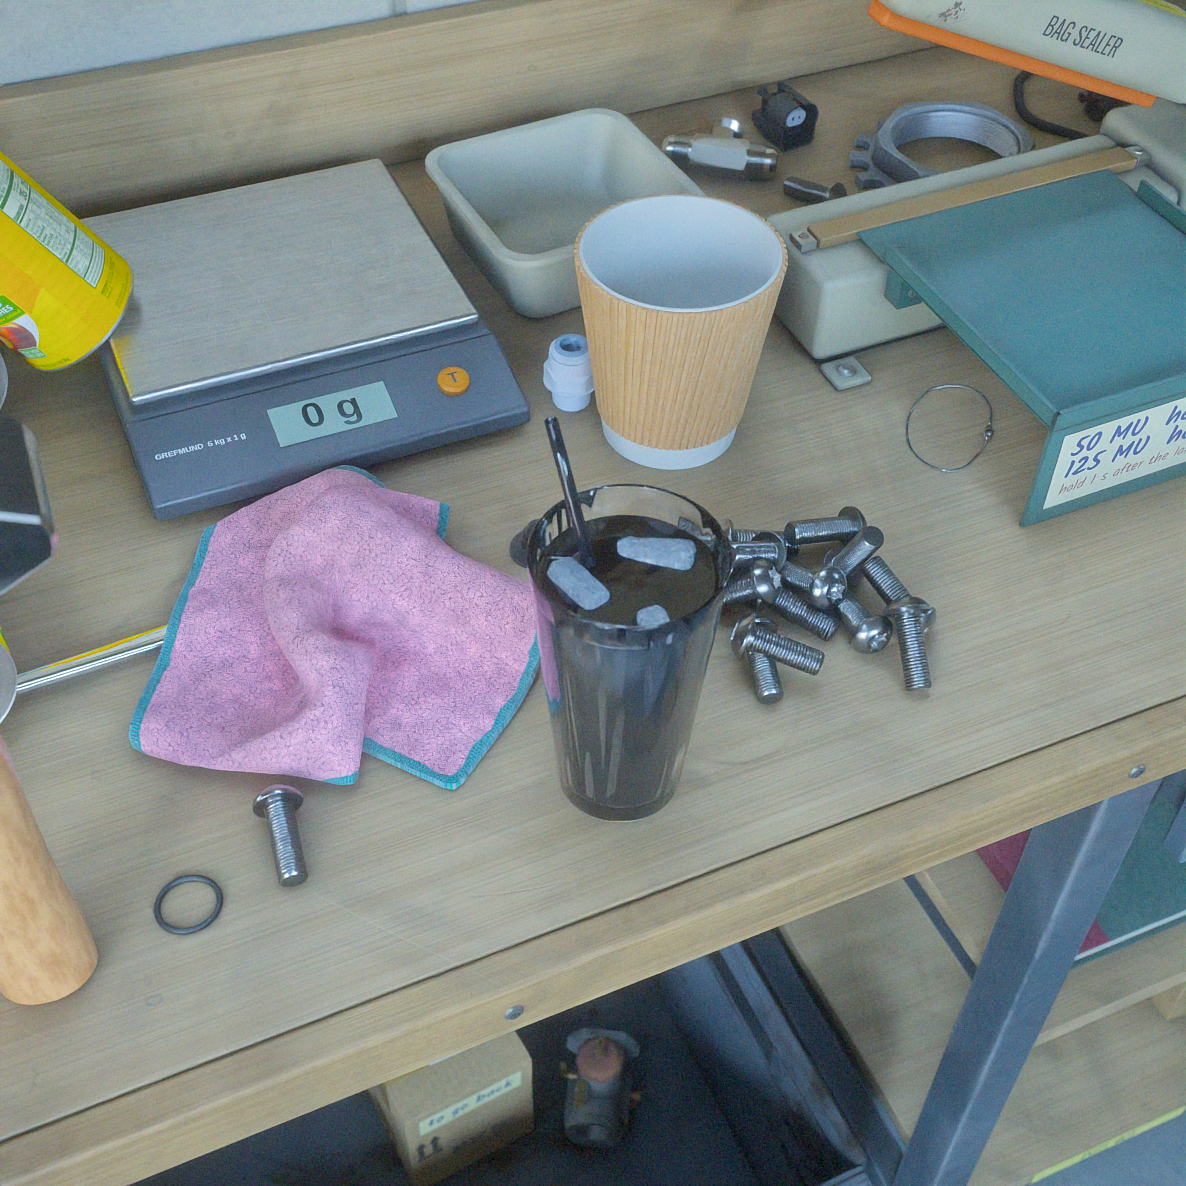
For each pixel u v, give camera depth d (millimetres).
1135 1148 1459
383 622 676
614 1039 1426
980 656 696
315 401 773
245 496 751
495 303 880
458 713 662
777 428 806
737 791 641
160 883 607
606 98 1014
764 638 667
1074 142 899
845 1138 1184
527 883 609
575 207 944
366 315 803
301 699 649
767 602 687
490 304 880
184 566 730
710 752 655
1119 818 834
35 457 424
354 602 667
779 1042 1252
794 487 774
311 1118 1460
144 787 639
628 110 1028
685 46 1012
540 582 557
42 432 796
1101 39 766
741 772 648
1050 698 679
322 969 581
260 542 731
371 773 646
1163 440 751
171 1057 556
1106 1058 1364
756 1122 1379
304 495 739
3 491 403
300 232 856
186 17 893
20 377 827
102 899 602
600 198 950
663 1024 1531
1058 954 943
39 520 402
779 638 668
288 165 952
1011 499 769
